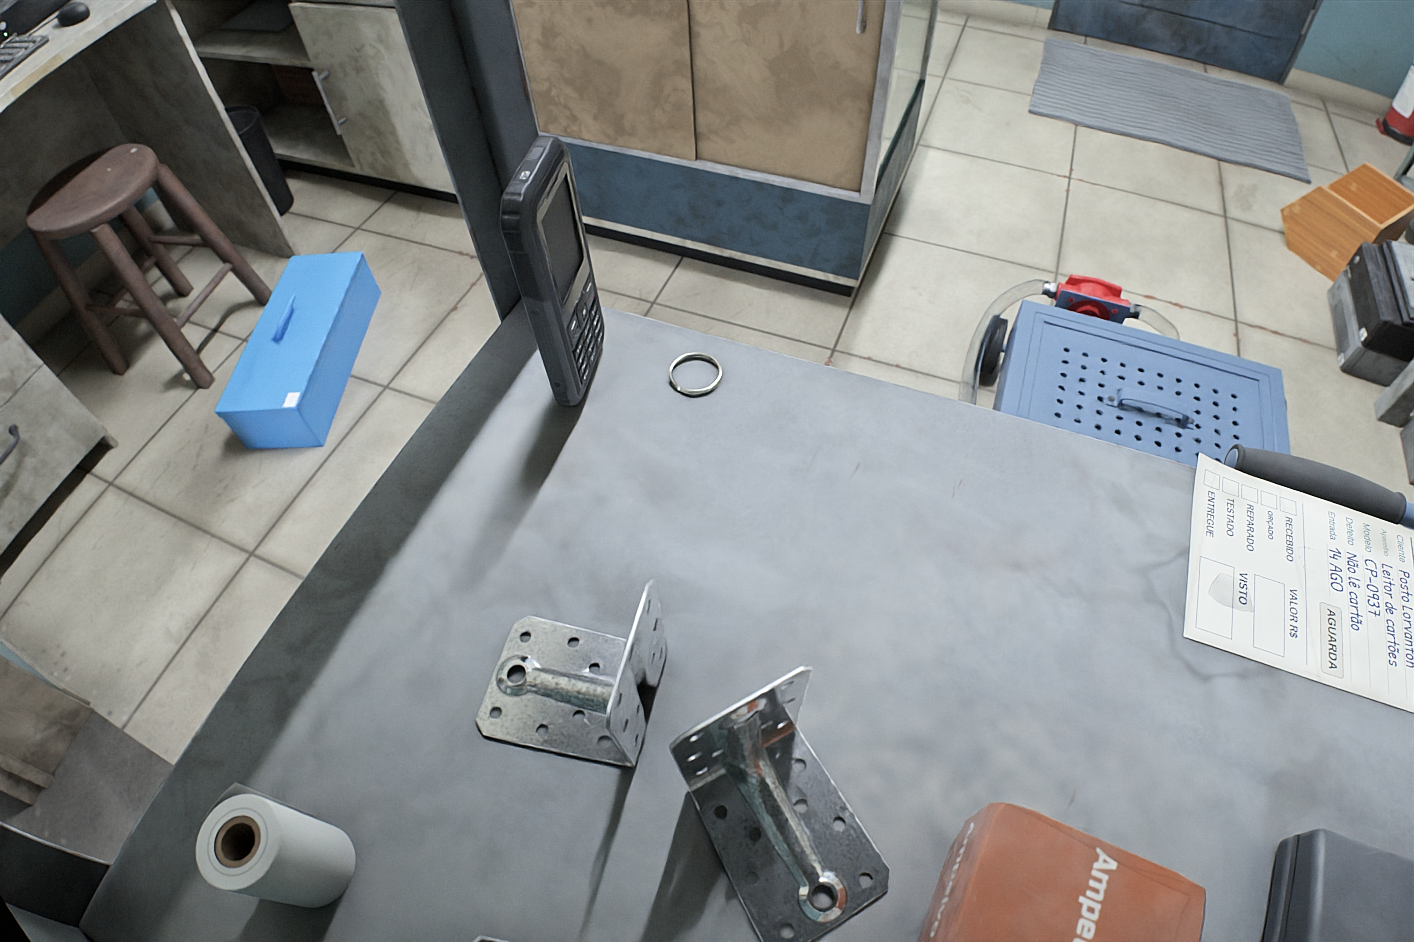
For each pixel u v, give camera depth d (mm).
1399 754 275
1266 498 354
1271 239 1894
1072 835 220
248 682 305
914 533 347
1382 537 338
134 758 1118
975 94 2333
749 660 311
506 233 298
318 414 1489
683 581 334
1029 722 293
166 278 1752
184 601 1295
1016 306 1731
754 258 1704
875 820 273
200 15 1872
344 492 1440
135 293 1414
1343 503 483
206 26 1902
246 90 2102
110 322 1764
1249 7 2302
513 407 397
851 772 284
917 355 1640
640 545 345
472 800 278
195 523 1398
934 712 297
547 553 343
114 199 1311
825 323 1704
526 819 274
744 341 1673
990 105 2291
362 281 1690
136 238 1625
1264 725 288
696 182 1597
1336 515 347
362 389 1603
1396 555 332
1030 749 287
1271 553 335
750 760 271
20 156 1474
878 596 328
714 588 331
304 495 1436
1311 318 1709
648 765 286
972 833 238
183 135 1636
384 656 313
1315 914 215
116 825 1050
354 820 273
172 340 1505
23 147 1474
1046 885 211
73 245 1764
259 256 1899
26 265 1652
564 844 269
